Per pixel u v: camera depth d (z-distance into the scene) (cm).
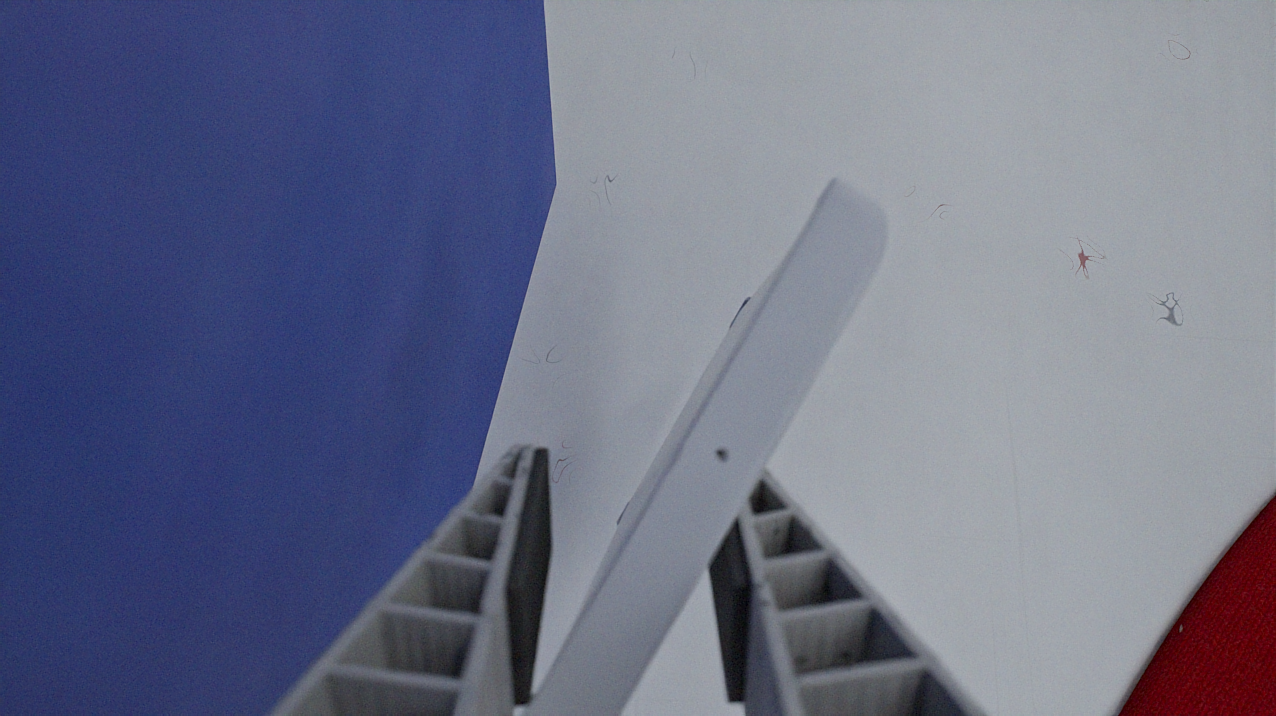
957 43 37.3
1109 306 33.3
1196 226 34.9
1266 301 33.9
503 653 9.0
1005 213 34.4
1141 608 29.3
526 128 25.8
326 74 11.4
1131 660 28.7
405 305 17.1
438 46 16.3
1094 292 33.5
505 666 9.1
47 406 7.0
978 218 34.3
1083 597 29.3
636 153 34.2
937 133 35.5
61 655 7.7
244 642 12.1
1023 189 34.9
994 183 34.9
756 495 11.2
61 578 7.6
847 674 7.6
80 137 6.9
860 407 31.1
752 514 11.2
